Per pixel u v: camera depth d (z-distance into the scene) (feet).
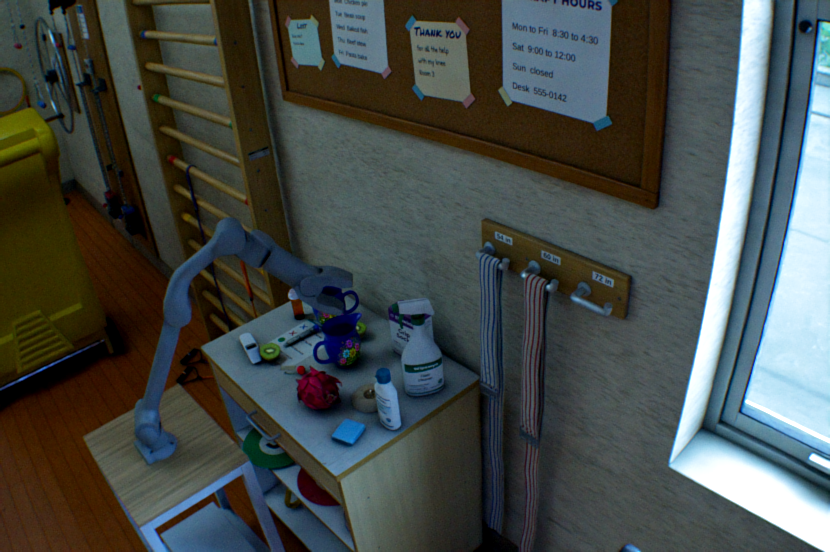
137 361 10.280
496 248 4.697
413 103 4.760
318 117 5.908
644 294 3.892
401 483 5.293
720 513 4.056
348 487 4.826
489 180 4.547
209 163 8.475
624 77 3.324
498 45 3.903
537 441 4.953
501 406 5.295
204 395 9.440
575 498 5.300
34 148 7.909
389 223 5.737
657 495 4.494
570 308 4.452
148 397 4.998
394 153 5.257
